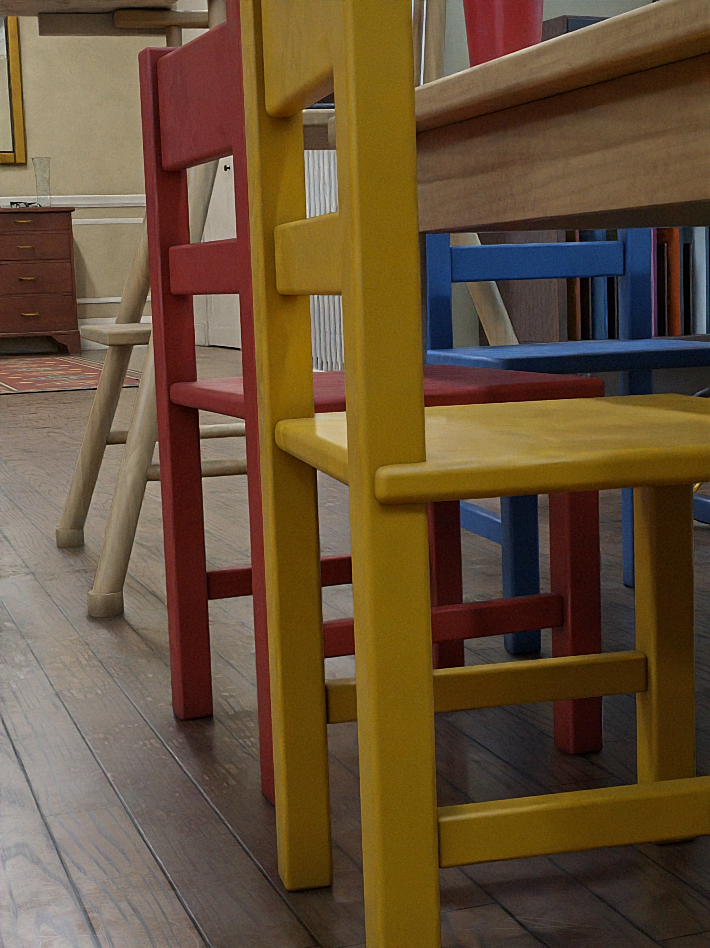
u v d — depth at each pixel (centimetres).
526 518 146.7
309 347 88.8
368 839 68.8
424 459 66.2
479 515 156.9
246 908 90.3
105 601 171.8
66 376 642.6
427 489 65.7
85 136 918.4
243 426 222.7
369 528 65.9
